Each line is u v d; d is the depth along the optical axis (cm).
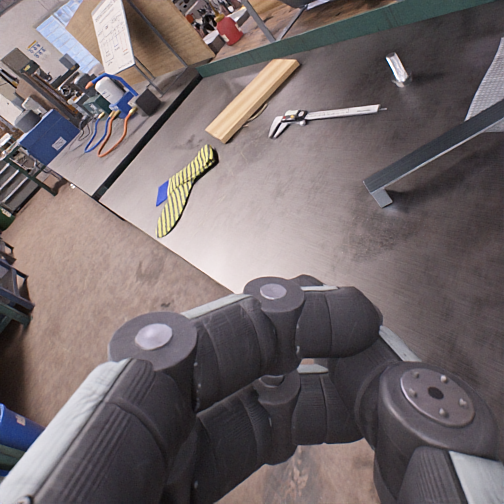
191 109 113.4
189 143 93.8
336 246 41.3
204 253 56.3
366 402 9.6
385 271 35.5
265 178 60.1
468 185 36.2
